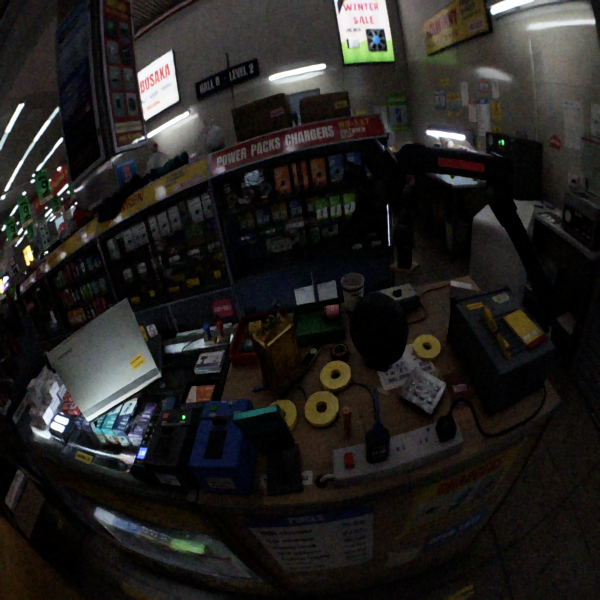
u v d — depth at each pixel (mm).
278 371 599
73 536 901
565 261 1535
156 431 485
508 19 1329
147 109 4500
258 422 354
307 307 853
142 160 2585
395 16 3864
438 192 3293
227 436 453
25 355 837
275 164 1616
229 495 445
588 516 497
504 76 1795
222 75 4399
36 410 576
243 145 1643
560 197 1466
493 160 434
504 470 469
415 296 755
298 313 863
